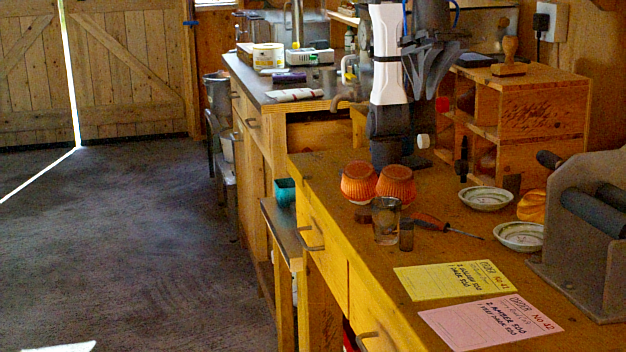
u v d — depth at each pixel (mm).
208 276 3182
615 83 1511
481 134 1411
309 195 1478
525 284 1036
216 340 2671
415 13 1183
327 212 1335
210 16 5208
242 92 2850
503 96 1316
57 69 5104
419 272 1079
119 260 3373
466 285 1034
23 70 5059
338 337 1823
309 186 1475
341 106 2264
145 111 5296
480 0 1878
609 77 1528
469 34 1163
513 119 1334
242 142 3004
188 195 4204
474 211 1312
